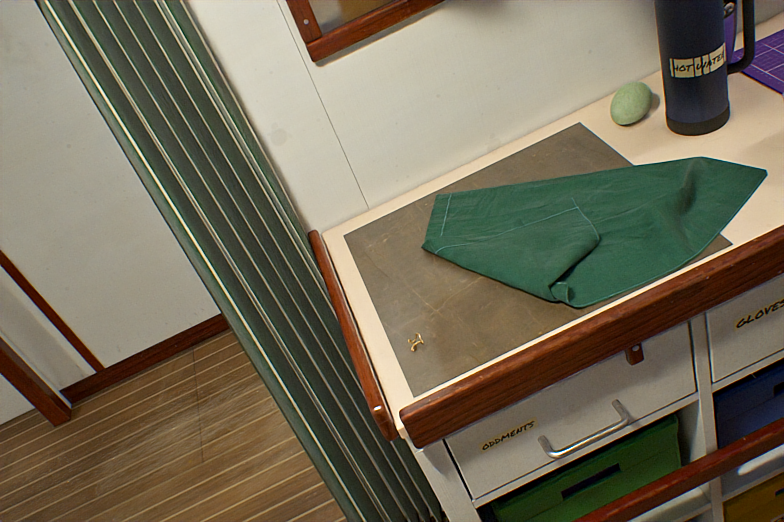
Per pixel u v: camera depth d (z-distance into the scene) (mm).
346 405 1382
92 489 2226
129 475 2217
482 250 1030
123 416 2428
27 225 2178
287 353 1258
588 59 1206
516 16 1128
